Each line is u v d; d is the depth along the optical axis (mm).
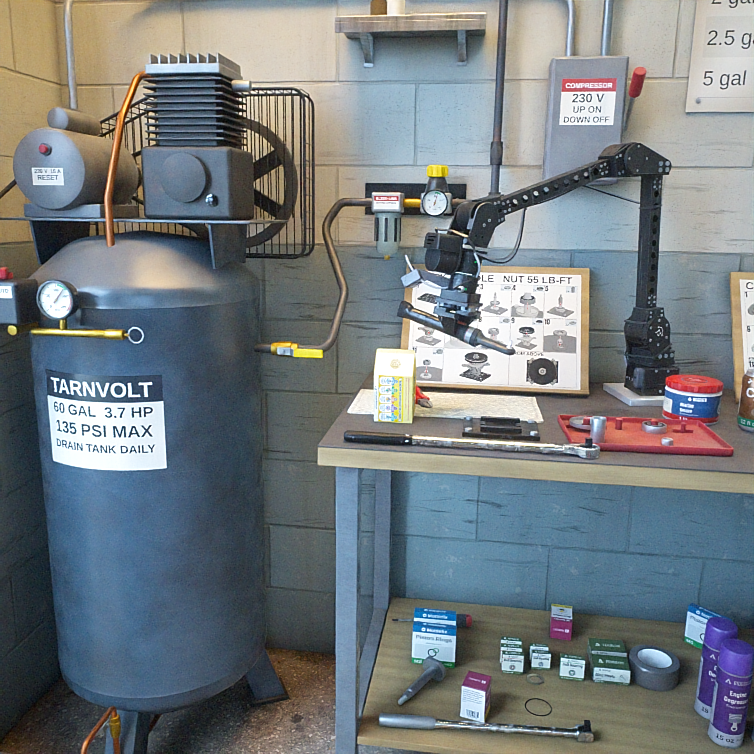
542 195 1470
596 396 1747
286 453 2068
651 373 1674
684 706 1632
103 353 1438
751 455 1331
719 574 1955
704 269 1794
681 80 1710
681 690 1687
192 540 1568
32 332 1409
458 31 1672
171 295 1441
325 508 2087
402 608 2020
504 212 1437
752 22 1658
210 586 1616
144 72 1521
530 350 1776
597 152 1674
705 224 1771
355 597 1451
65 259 1494
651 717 1595
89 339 1435
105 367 1444
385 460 1338
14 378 1800
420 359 1805
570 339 1771
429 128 1819
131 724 1634
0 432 1757
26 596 1891
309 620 2174
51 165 1509
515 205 1483
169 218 1532
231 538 1639
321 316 1966
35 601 1932
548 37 1733
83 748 1475
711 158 1737
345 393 2003
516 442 1326
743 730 1503
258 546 1753
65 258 1497
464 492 2013
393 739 1517
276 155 1724
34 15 1810
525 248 1847
